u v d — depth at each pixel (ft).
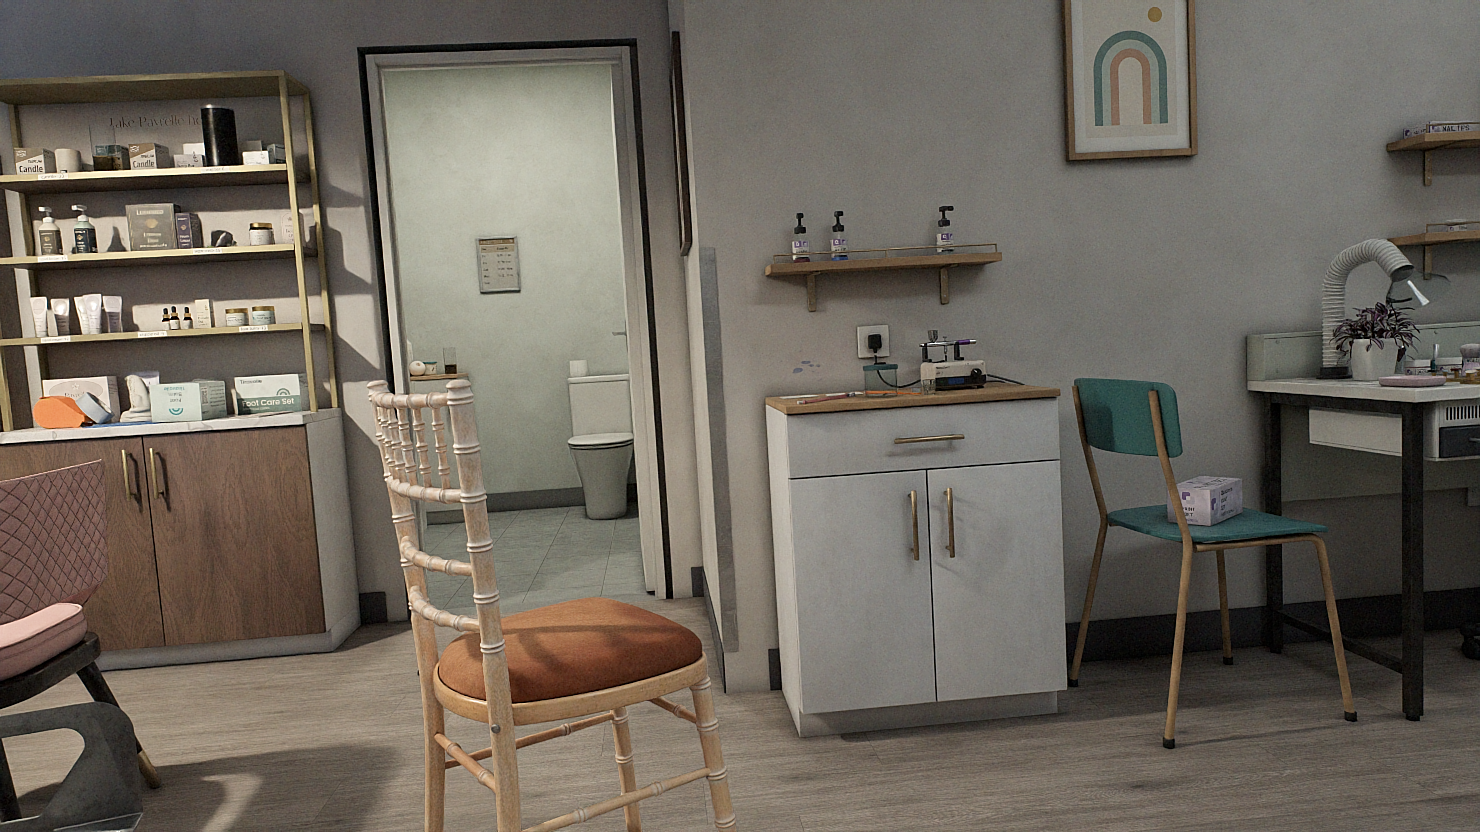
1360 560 9.063
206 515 10.162
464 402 4.130
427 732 5.231
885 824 6.159
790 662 7.842
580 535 16.405
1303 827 5.828
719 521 8.473
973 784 6.627
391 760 7.603
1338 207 8.775
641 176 11.868
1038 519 7.396
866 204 8.381
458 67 11.387
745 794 6.680
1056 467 7.377
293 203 10.422
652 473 11.814
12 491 5.860
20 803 7.223
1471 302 8.965
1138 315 8.682
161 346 11.163
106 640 10.167
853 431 7.212
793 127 8.273
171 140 11.001
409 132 18.705
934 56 8.336
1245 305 8.766
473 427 4.180
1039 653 7.481
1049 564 7.432
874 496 7.265
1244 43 8.578
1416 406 7.002
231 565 10.225
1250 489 8.908
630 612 5.394
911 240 8.442
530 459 19.401
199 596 10.219
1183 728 7.325
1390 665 7.379
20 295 10.999
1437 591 9.140
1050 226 8.545
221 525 10.184
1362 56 8.686
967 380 7.821
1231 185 8.667
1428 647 8.726
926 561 7.341
